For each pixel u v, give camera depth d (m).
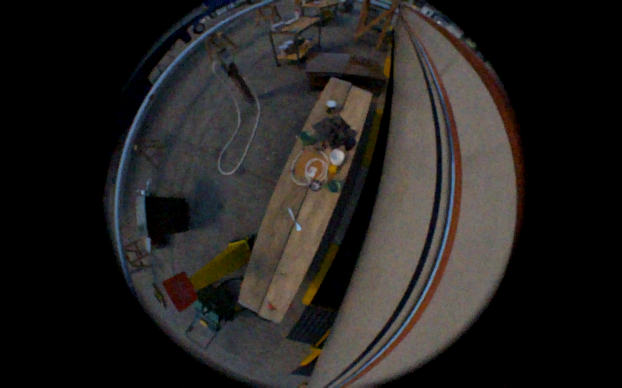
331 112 1.101
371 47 2.140
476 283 0.078
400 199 0.560
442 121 0.324
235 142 1.779
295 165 1.067
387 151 1.004
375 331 0.271
